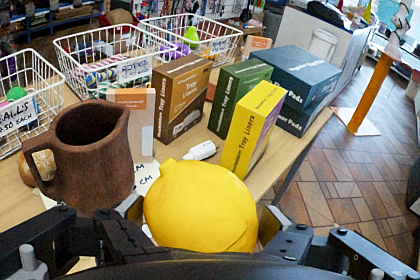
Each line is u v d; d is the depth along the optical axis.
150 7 2.232
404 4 1.605
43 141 0.285
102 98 0.659
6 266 0.051
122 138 0.330
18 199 0.389
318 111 0.759
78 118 0.359
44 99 0.623
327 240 0.103
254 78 0.556
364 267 0.073
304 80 0.588
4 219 0.349
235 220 0.124
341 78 2.318
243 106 0.434
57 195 0.345
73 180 0.313
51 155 0.424
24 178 0.397
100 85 0.631
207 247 0.120
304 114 0.640
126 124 0.343
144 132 0.467
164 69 0.489
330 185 1.695
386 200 1.662
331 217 1.478
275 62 0.638
